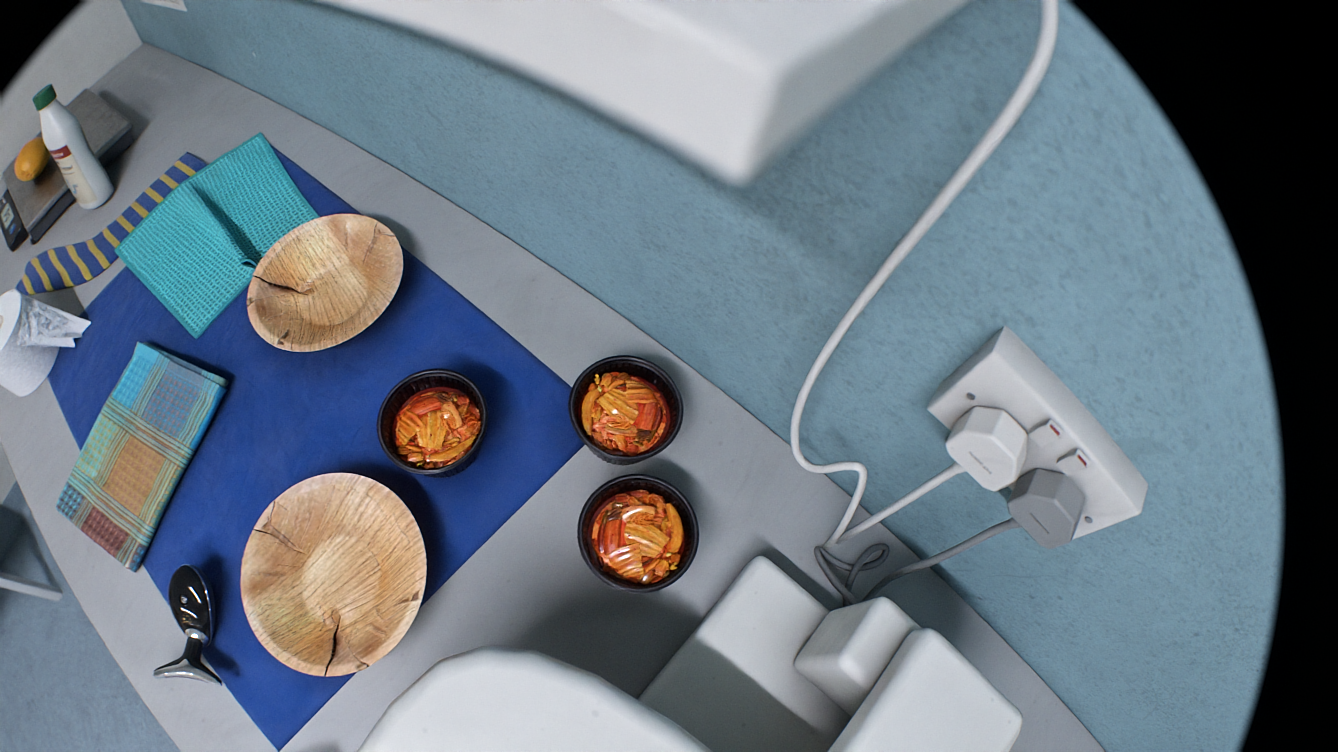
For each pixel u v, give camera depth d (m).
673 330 0.593
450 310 0.636
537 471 0.591
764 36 0.059
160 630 0.547
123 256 0.666
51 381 0.622
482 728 0.379
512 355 0.622
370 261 0.637
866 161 0.288
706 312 0.529
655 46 0.065
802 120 0.077
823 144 0.299
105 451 0.583
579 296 0.642
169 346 0.630
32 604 1.382
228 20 0.591
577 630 0.555
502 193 0.592
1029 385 0.291
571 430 0.602
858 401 0.471
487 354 0.622
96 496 0.567
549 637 0.553
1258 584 0.214
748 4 0.062
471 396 0.566
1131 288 0.208
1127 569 0.338
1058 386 0.291
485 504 0.583
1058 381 0.292
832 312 0.414
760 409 0.594
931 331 0.354
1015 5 0.144
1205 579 0.266
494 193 0.603
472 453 0.537
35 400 0.616
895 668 0.376
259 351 0.625
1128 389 0.251
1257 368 0.153
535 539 0.576
